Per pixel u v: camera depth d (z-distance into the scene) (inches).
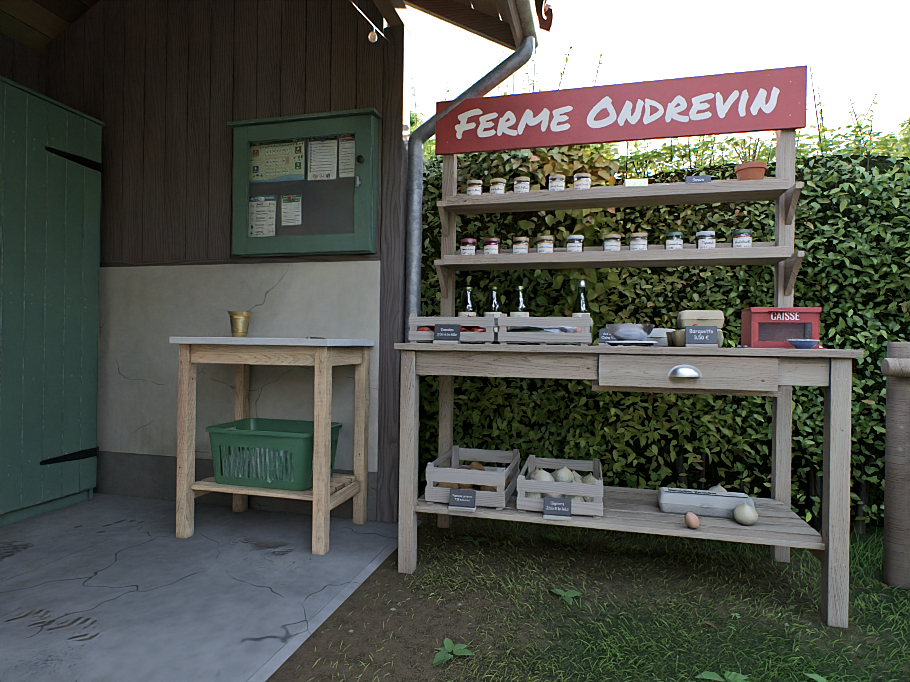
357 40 101.76
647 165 116.44
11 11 112.99
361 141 97.75
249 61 106.90
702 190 83.72
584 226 102.57
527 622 65.39
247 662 55.64
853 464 100.62
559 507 74.85
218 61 108.61
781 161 85.20
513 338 76.48
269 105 105.75
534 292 112.02
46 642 58.75
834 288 94.08
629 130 89.97
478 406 109.46
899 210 92.81
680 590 73.63
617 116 90.45
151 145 112.43
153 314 112.15
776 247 80.11
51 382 101.04
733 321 104.87
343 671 55.14
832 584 65.43
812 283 100.16
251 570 77.88
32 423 97.73
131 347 113.47
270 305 105.48
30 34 119.16
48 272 100.20
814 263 98.40
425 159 113.25
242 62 107.28
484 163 116.93
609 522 73.48
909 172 95.64
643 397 104.35
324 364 83.76
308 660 56.95
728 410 99.06
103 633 60.70
